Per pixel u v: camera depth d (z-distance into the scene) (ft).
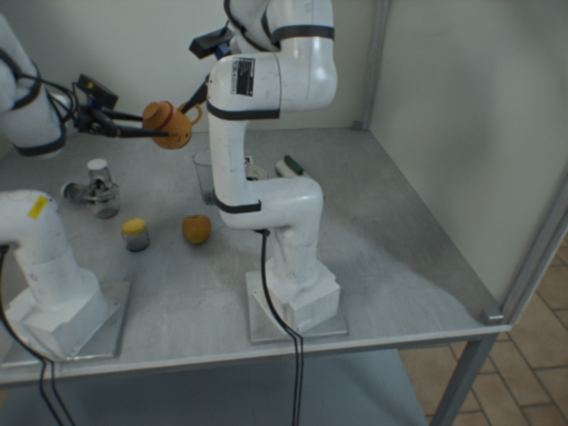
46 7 3.960
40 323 2.185
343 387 4.165
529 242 2.307
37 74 2.125
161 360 2.354
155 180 3.981
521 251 2.516
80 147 4.516
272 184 2.109
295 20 1.651
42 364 2.288
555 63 2.172
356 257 3.126
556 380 5.128
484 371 5.208
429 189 3.645
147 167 4.187
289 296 2.390
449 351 5.442
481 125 2.840
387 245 3.254
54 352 2.277
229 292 2.796
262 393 4.089
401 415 3.940
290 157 4.052
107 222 3.409
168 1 4.071
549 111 2.232
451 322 2.631
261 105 1.717
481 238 2.918
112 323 2.501
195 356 2.377
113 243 3.189
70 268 2.238
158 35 4.239
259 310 2.614
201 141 4.717
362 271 3.000
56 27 4.070
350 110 5.024
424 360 5.318
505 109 2.585
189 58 4.413
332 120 5.070
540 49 2.269
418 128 3.786
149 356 2.369
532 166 2.382
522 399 4.908
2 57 1.696
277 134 4.928
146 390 4.084
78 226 3.354
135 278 2.883
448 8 3.166
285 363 4.376
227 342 2.462
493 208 2.763
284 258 2.334
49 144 2.306
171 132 3.015
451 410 3.275
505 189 2.630
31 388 4.071
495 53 2.648
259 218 2.073
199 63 4.458
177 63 4.426
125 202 3.657
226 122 1.718
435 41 3.390
